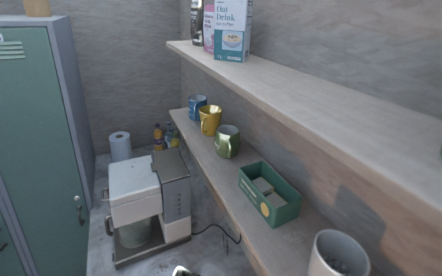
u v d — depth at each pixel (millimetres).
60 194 1024
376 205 427
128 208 779
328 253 445
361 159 232
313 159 555
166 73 1508
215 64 596
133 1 1288
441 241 343
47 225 1047
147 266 874
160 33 1407
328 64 484
